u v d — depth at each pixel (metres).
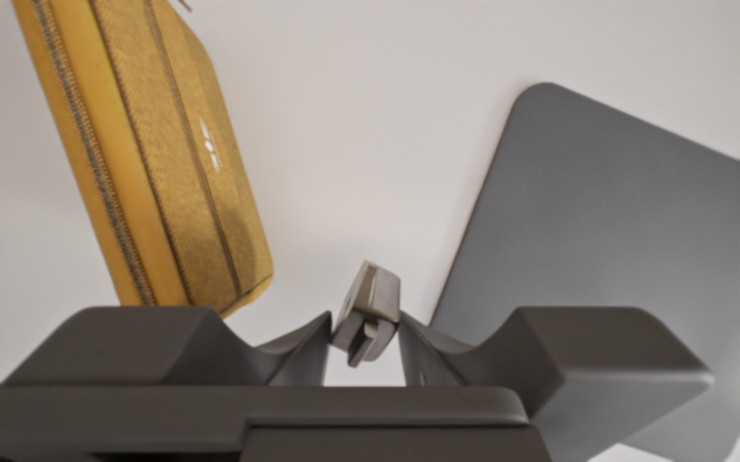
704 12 0.223
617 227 0.228
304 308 0.224
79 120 0.095
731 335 0.240
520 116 0.219
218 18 0.206
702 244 0.233
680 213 0.230
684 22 0.223
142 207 0.100
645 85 0.225
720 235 0.233
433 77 0.217
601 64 0.222
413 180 0.221
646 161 0.226
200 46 0.181
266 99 0.212
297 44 0.210
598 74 0.223
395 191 0.221
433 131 0.220
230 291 0.133
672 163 0.227
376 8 0.211
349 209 0.220
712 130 0.230
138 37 0.115
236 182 0.180
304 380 0.091
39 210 0.210
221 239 0.140
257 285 0.173
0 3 0.199
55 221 0.211
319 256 0.222
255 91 0.211
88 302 0.216
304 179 0.217
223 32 0.207
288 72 0.211
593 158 0.224
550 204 0.224
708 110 0.229
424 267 0.226
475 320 0.228
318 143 0.216
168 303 0.103
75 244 0.212
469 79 0.218
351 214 0.221
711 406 0.243
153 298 0.102
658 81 0.225
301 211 0.219
